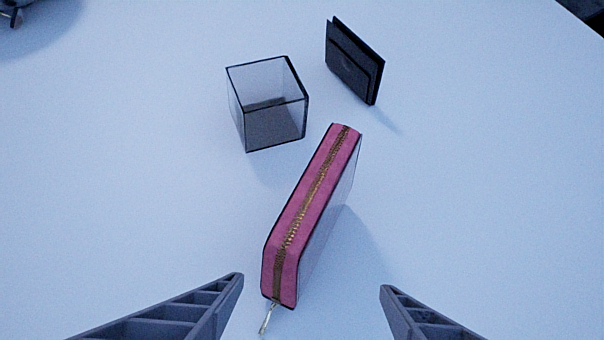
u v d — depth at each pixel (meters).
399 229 0.501
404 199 0.524
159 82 0.604
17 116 0.554
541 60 0.687
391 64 0.658
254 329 0.428
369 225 0.501
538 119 0.614
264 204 0.507
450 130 0.591
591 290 0.475
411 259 0.481
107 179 0.511
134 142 0.544
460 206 0.524
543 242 0.504
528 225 0.516
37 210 0.483
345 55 0.581
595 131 0.609
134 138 0.547
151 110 0.575
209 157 0.539
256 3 0.719
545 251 0.498
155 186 0.511
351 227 0.498
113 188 0.505
